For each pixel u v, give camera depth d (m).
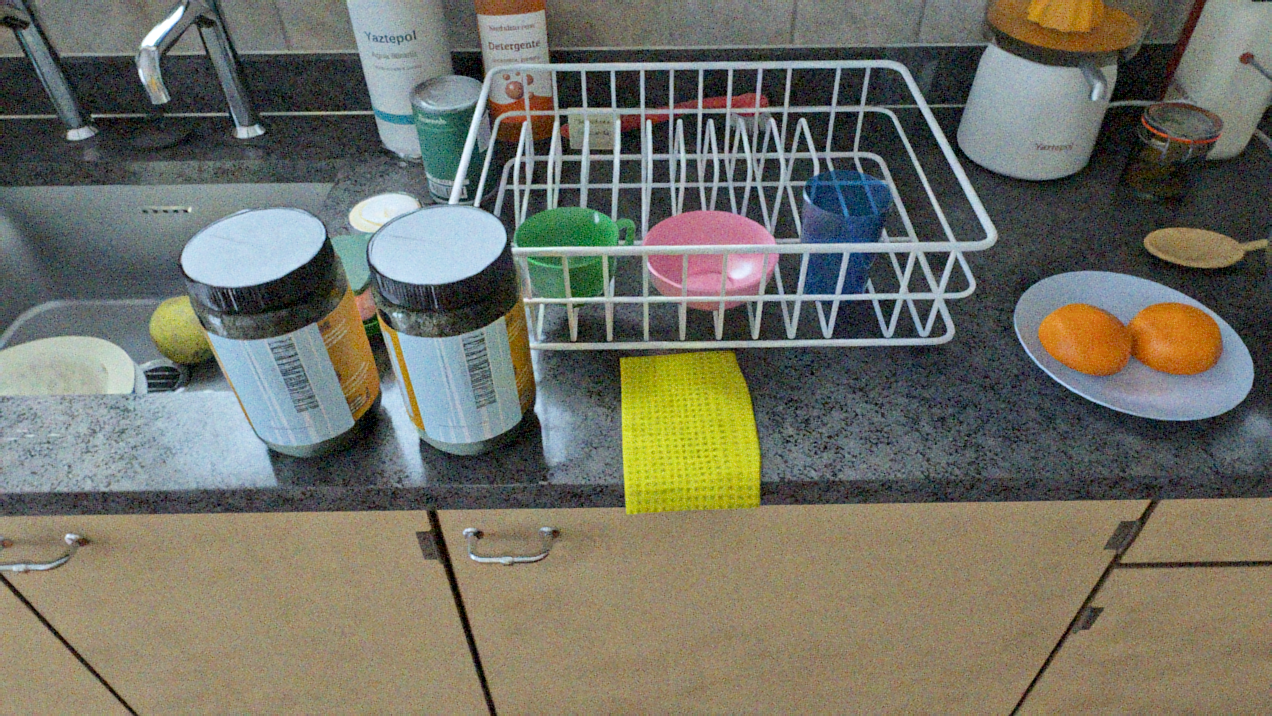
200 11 0.871
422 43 0.861
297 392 0.573
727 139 0.897
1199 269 0.797
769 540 0.727
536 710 0.948
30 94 1.015
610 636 0.837
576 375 0.697
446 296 0.521
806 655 0.869
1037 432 0.648
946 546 0.737
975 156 0.924
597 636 0.836
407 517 0.697
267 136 0.996
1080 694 0.940
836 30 0.995
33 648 0.837
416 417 0.605
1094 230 0.845
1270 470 0.620
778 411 0.666
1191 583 0.784
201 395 0.683
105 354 0.949
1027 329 0.716
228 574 0.751
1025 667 0.894
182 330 0.946
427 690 0.911
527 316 0.753
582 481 0.616
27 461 0.633
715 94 1.027
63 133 0.986
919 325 0.705
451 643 0.842
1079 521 0.714
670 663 0.877
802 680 0.907
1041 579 0.776
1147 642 0.860
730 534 0.720
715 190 0.761
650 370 0.696
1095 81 0.786
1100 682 0.920
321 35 0.991
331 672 0.880
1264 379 0.689
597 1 0.969
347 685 0.900
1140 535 0.729
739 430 0.649
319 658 0.859
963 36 1.003
